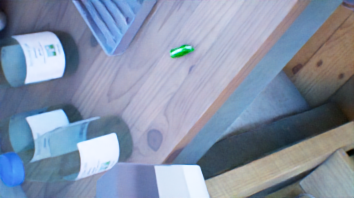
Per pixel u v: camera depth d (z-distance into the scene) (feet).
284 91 5.641
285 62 2.583
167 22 2.550
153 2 2.553
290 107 5.536
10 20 3.462
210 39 2.396
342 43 5.323
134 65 2.751
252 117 5.197
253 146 4.613
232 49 2.325
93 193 3.176
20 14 3.372
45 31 3.221
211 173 4.240
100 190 0.207
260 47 2.241
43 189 3.541
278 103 5.487
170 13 2.527
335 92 5.468
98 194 0.206
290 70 5.776
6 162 2.512
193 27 2.450
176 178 0.209
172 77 2.590
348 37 5.270
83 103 3.090
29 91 3.450
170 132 2.662
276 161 3.332
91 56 2.969
